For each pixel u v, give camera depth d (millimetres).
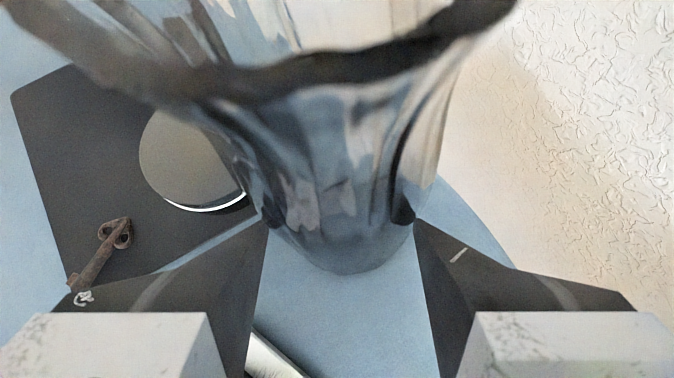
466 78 372
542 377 65
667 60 191
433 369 203
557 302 77
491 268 91
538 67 275
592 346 64
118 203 240
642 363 62
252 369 198
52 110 264
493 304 76
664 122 209
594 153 269
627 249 288
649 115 215
